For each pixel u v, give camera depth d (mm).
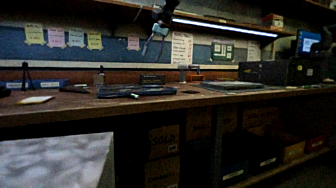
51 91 698
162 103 520
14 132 597
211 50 1427
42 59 925
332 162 1380
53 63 930
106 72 1057
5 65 843
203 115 1222
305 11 1780
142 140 702
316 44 1577
